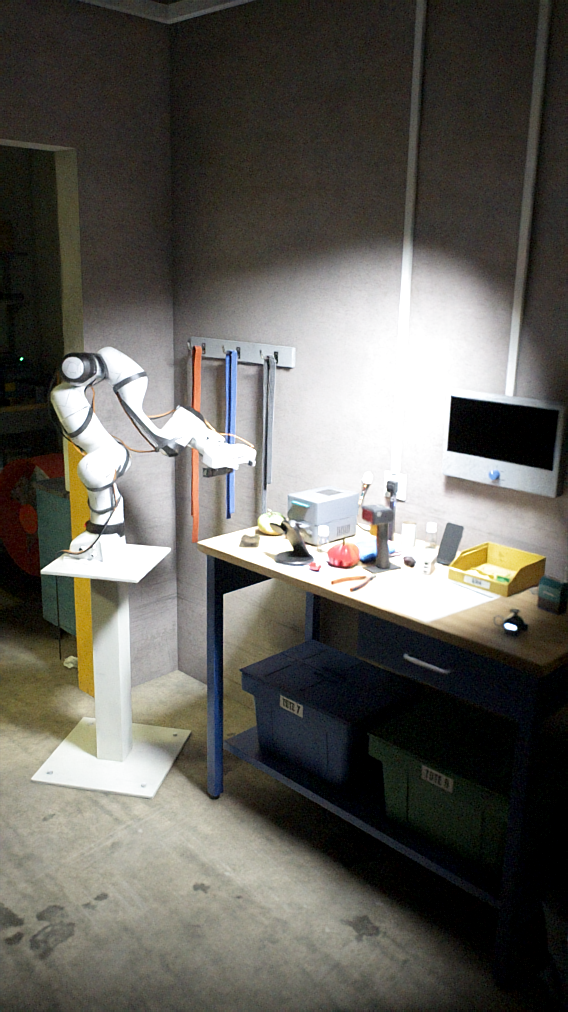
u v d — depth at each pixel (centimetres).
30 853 268.2
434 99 249.5
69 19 294.0
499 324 247.5
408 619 218.3
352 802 265.1
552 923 220.8
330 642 318.8
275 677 283.5
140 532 360.3
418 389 271.2
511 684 203.5
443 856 241.5
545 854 243.2
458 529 255.6
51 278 616.9
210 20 306.5
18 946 231.7
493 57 234.7
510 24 229.7
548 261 233.8
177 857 267.7
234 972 224.6
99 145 311.4
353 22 264.4
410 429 276.1
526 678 199.1
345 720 257.6
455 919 244.5
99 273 321.9
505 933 216.6
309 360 301.6
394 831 251.8
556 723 257.2
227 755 324.0
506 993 219.8
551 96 225.4
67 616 402.1
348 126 272.5
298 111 285.6
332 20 269.7
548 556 249.4
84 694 367.4
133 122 319.3
